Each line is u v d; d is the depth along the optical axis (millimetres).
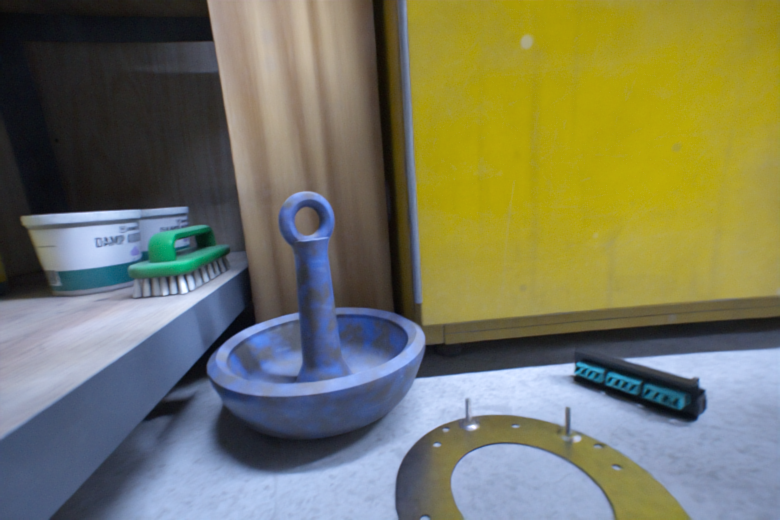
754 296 438
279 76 471
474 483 283
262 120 479
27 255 695
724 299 437
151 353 290
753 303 477
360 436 347
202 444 356
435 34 366
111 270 471
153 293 424
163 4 656
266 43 464
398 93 415
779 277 436
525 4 368
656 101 393
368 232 513
